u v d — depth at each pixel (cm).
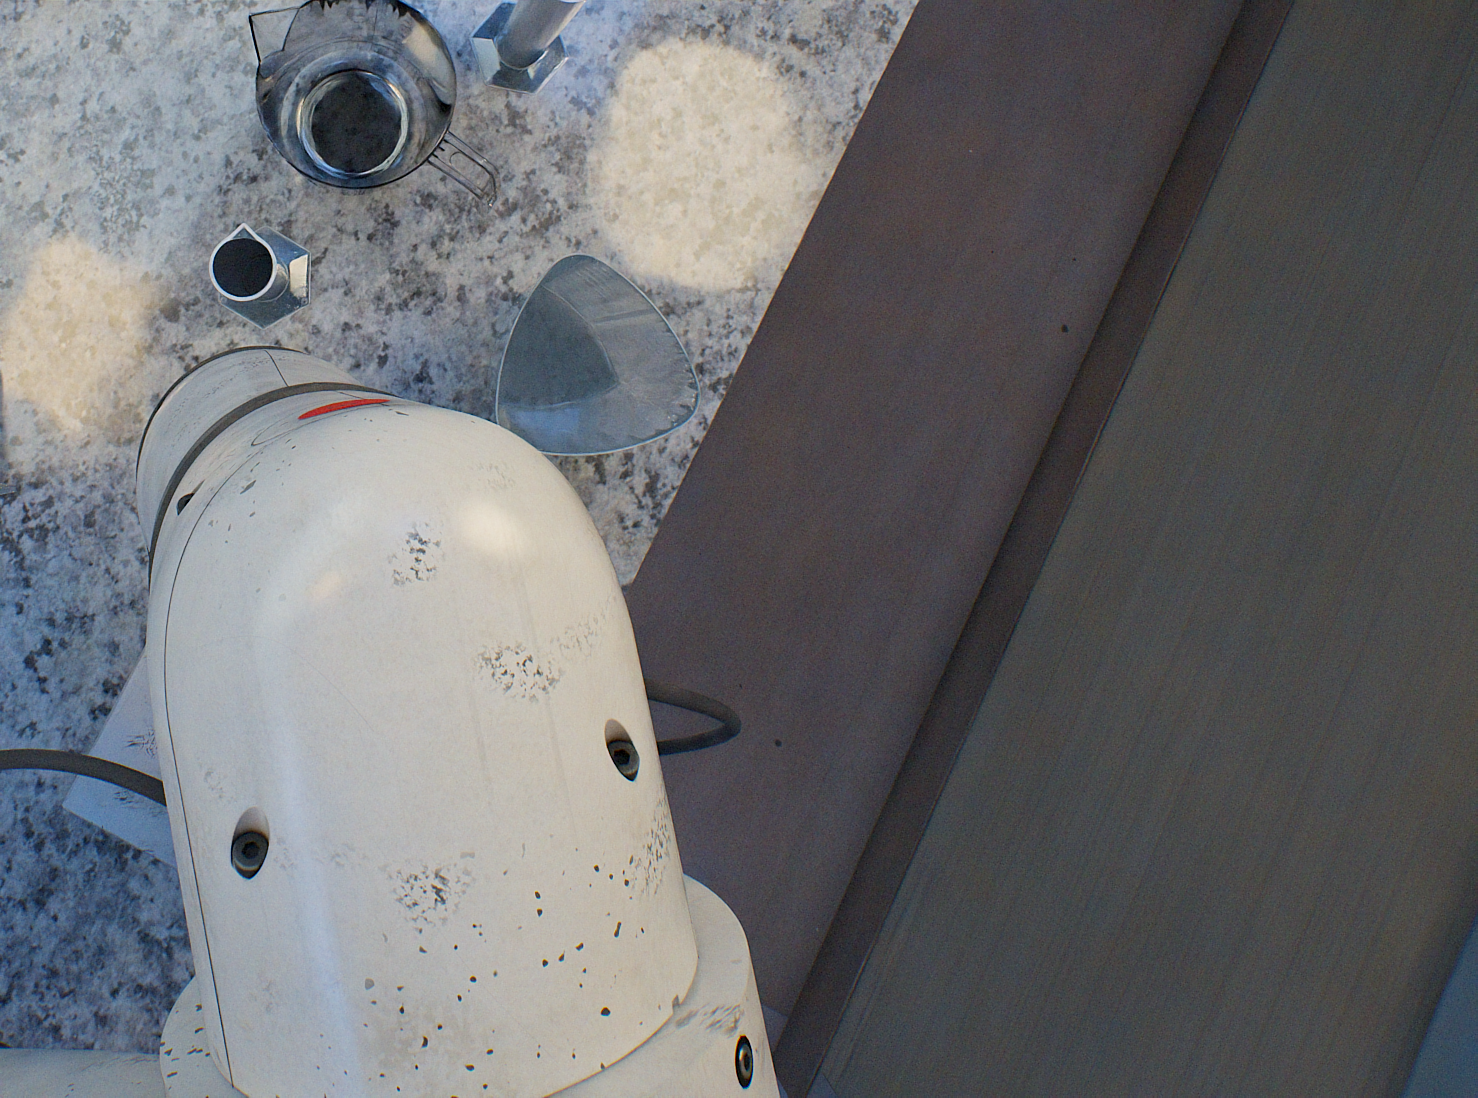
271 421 31.9
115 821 85.4
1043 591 155.3
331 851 23.9
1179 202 166.5
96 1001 86.0
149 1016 85.9
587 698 25.3
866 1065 144.7
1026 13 174.4
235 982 25.1
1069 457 162.6
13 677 87.8
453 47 92.2
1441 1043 84.6
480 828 23.8
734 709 165.7
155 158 91.2
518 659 24.5
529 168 91.4
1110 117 173.2
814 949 163.1
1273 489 128.3
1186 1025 108.8
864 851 163.9
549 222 91.1
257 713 24.5
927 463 168.8
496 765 24.0
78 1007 85.9
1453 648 102.4
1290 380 133.3
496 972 23.5
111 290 90.3
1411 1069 90.4
